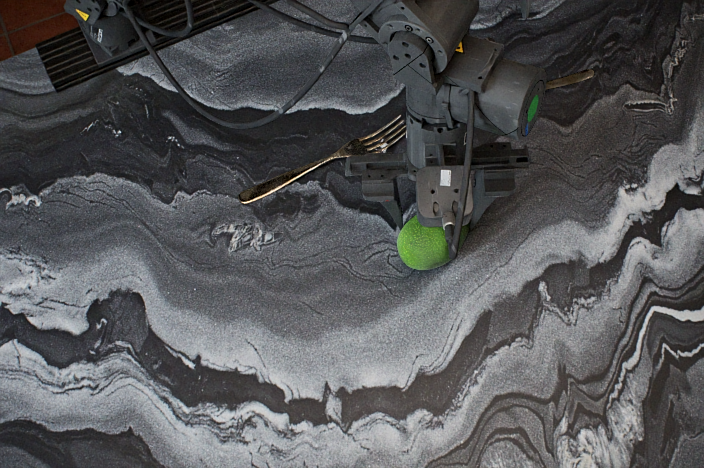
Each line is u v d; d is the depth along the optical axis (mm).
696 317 886
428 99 760
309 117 985
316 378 865
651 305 891
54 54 999
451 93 741
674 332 879
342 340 880
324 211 938
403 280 905
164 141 975
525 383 860
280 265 914
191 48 1025
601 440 837
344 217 935
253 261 916
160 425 848
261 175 956
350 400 856
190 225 933
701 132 972
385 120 983
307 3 1049
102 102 997
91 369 871
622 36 1025
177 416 851
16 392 862
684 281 901
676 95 992
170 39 1020
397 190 888
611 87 997
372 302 896
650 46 1019
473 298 897
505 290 900
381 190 839
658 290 898
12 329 889
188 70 1013
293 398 857
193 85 1004
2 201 947
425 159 801
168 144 973
